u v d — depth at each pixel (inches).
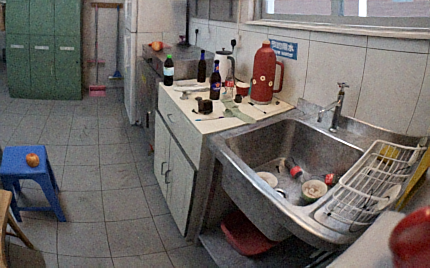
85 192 42.93
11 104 86.62
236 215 27.53
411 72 14.18
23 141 60.54
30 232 23.10
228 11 62.65
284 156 29.82
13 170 29.33
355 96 23.27
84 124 80.88
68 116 85.87
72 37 104.18
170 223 34.21
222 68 50.32
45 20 100.54
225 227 24.36
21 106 86.98
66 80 102.31
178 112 39.13
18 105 87.29
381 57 20.08
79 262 18.16
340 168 18.43
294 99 35.80
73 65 103.72
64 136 69.61
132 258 22.40
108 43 127.24
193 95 44.75
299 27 36.25
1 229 12.78
